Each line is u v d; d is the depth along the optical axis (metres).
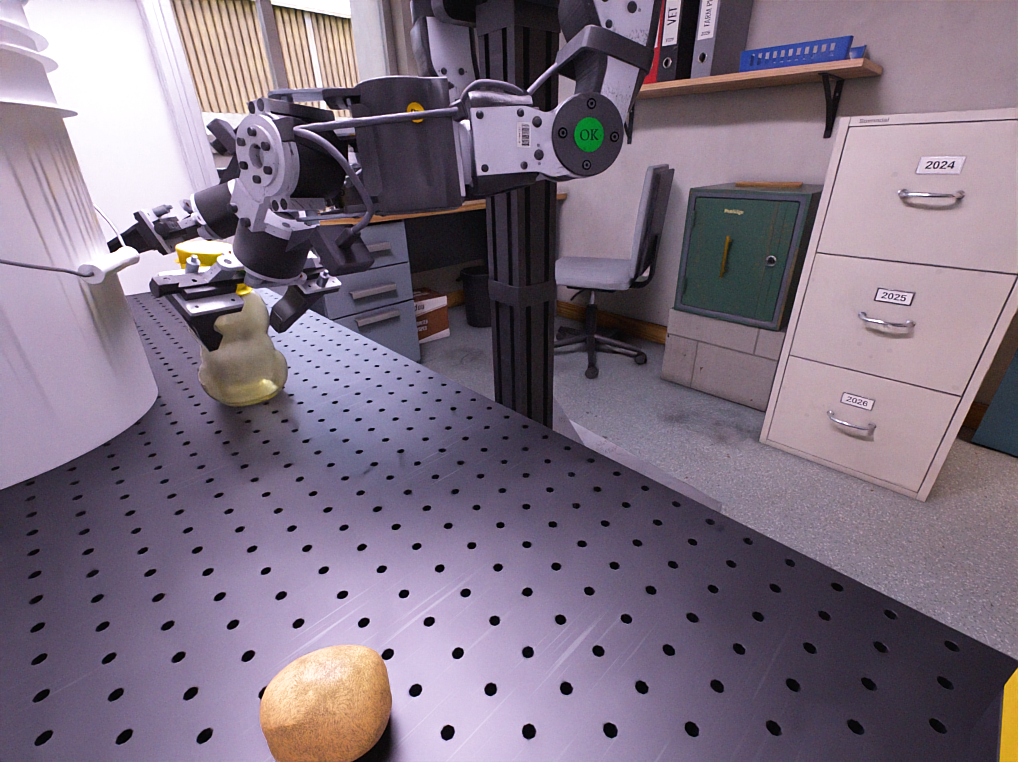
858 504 1.362
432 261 2.887
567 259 2.327
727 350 1.866
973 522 1.289
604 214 2.515
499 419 0.441
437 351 2.478
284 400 0.483
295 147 0.316
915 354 1.264
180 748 0.200
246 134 0.319
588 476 0.361
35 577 0.283
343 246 0.346
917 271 1.204
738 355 1.841
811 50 1.478
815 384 1.466
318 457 0.391
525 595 0.273
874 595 0.261
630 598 0.262
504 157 0.343
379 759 0.195
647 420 1.807
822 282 1.361
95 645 0.243
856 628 0.243
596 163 0.355
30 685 0.225
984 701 0.210
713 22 1.625
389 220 2.025
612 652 0.234
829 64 1.444
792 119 1.798
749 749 0.195
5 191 0.331
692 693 0.216
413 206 0.345
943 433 1.278
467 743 0.199
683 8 1.682
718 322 1.854
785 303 1.652
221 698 0.218
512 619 0.252
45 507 0.340
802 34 1.695
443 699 0.216
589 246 2.651
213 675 0.228
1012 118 1.010
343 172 0.354
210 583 0.277
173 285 0.347
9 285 0.338
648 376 2.157
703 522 0.314
